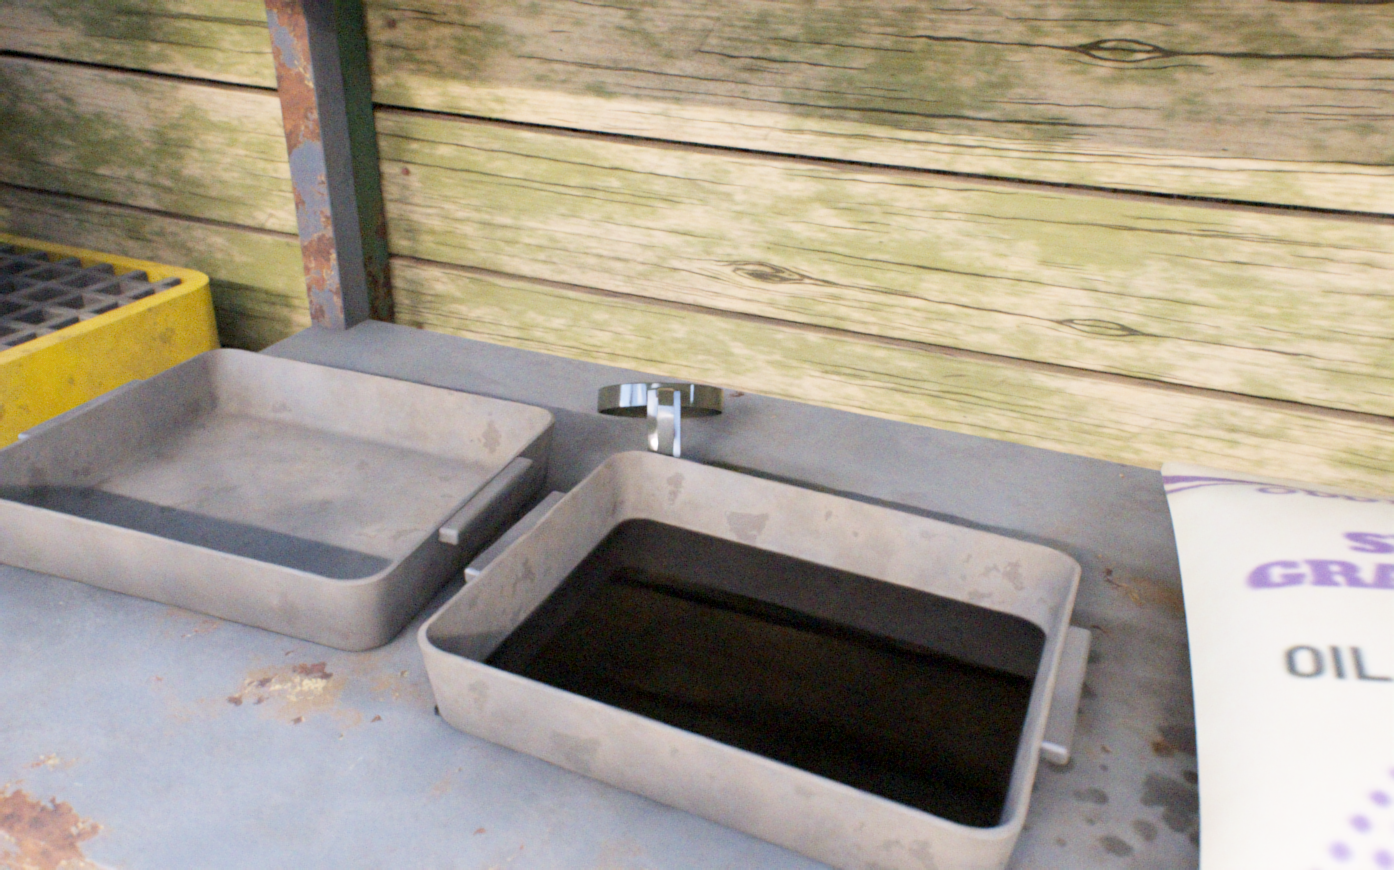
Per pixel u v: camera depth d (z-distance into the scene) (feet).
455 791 1.794
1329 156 2.745
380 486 2.619
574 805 1.772
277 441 2.807
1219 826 1.523
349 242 3.451
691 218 3.432
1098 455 3.249
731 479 2.386
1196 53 2.759
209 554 2.072
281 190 3.996
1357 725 1.555
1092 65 2.852
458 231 3.779
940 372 3.328
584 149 3.476
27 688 2.001
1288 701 1.617
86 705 1.963
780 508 2.359
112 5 3.944
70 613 2.193
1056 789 1.836
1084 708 2.014
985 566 2.211
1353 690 1.604
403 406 2.775
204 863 1.668
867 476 2.755
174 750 1.869
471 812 1.756
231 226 4.205
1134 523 2.591
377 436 2.823
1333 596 1.781
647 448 2.659
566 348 3.806
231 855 1.681
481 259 3.790
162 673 2.039
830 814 1.610
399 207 3.831
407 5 3.514
